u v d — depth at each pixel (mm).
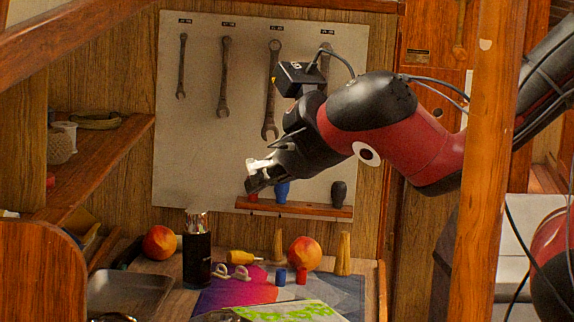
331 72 2440
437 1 3442
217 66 2453
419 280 3777
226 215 2536
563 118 6748
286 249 2544
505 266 3156
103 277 2270
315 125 1596
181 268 2393
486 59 936
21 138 1758
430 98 3498
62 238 1023
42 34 1320
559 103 1506
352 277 2406
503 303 3147
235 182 2508
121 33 2460
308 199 2506
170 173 2513
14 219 1030
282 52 2437
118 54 2471
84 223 2538
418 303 3795
